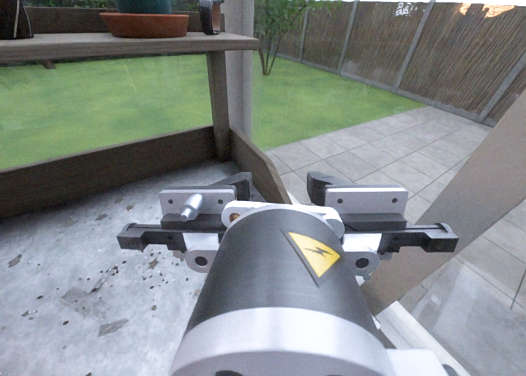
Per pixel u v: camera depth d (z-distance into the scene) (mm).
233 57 559
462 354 971
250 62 594
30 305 293
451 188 219
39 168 394
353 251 84
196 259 91
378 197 103
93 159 441
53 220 416
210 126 557
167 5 290
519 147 165
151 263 361
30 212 427
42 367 242
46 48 221
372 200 104
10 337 261
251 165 510
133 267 353
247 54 575
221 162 606
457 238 92
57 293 309
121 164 482
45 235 387
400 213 106
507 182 178
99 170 461
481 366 934
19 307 289
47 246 369
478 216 205
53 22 301
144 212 450
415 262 283
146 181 530
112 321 288
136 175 519
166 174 557
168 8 294
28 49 214
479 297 1196
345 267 60
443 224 99
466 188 207
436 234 95
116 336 274
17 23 231
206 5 325
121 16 254
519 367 933
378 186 107
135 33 272
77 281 326
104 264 352
